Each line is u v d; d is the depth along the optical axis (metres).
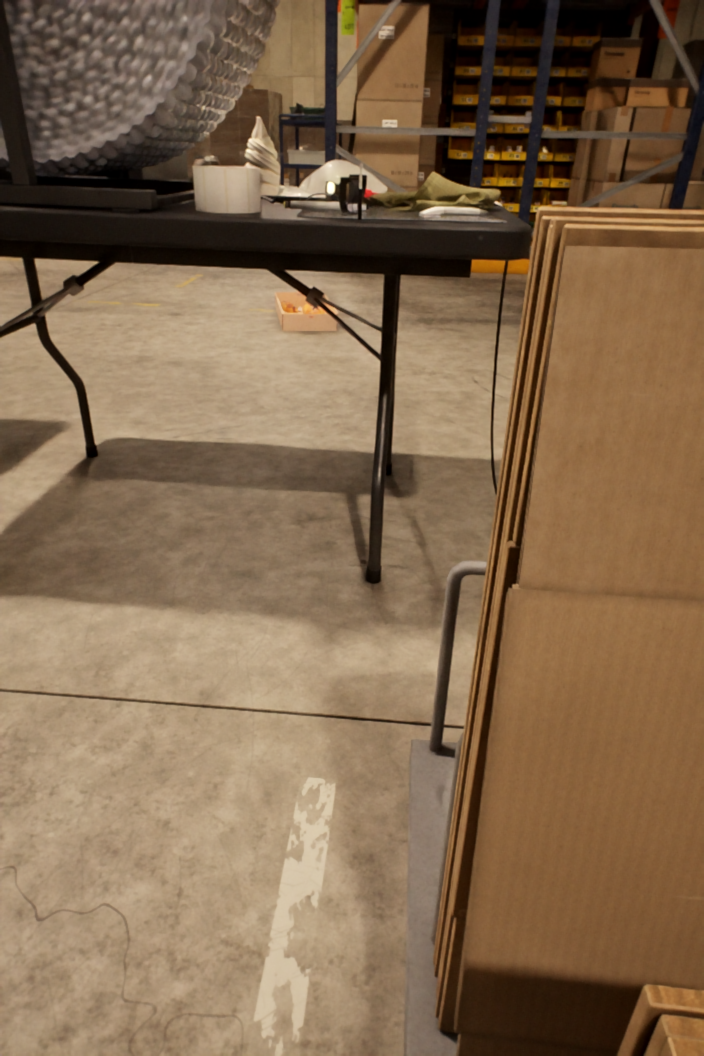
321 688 1.101
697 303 0.286
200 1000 0.698
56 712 1.041
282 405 2.317
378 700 1.081
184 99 0.984
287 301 3.732
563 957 0.426
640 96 5.356
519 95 6.275
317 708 1.062
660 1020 0.239
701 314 0.288
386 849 0.851
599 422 0.307
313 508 1.655
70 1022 0.679
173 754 0.975
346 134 9.529
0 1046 0.661
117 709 1.050
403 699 1.084
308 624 1.249
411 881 0.717
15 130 0.978
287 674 1.129
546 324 0.319
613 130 4.929
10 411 2.191
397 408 2.322
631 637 0.344
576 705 0.360
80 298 3.812
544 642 0.349
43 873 0.814
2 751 0.973
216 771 0.950
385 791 0.928
